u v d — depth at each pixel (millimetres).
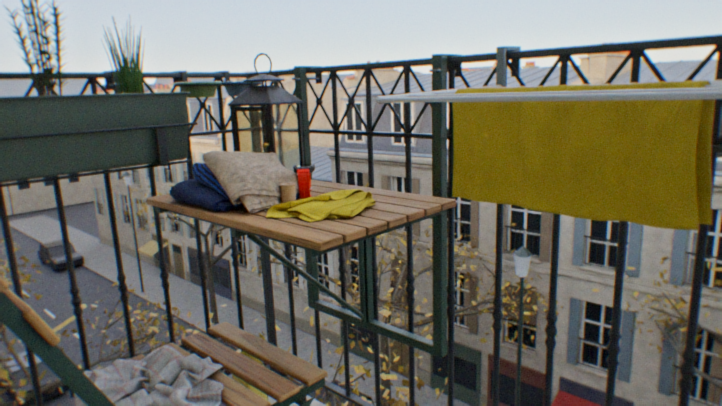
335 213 874
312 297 1413
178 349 1037
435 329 1134
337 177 1318
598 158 630
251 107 1145
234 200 930
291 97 1194
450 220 1103
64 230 1177
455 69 1031
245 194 931
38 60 999
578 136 644
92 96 1004
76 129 995
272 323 1655
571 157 656
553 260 961
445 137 1042
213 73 1384
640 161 602
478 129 734
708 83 560
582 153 645
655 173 592
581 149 645
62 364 586
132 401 847
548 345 996
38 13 961
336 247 803
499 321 1070
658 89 531
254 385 909
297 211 918
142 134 1090
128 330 1317
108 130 1021
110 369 955
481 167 742
